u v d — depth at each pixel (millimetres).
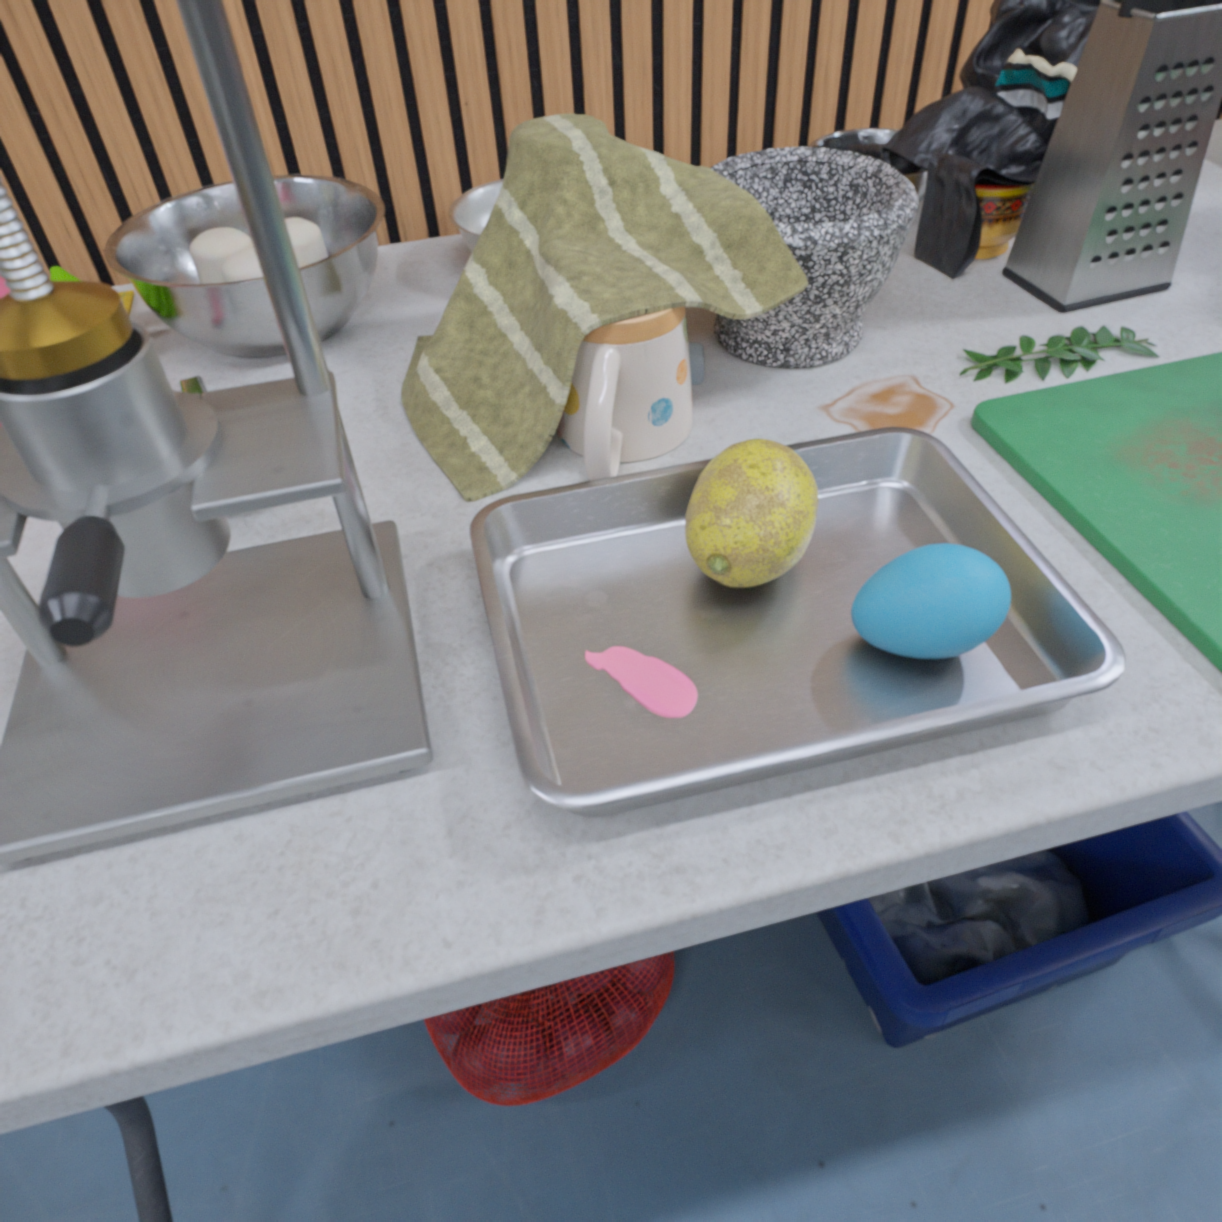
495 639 483
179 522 415
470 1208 977
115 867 437
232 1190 999
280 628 521
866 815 438
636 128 986
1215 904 944
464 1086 992
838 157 725
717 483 515
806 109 1029
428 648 529
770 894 416
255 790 444
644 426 630
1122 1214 946
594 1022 958
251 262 736
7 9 794
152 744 466
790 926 1181
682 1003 1118
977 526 549
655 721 482
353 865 432
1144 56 651
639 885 418
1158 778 446
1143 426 628
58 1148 1037
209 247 766
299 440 416
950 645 471
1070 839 464
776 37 972
